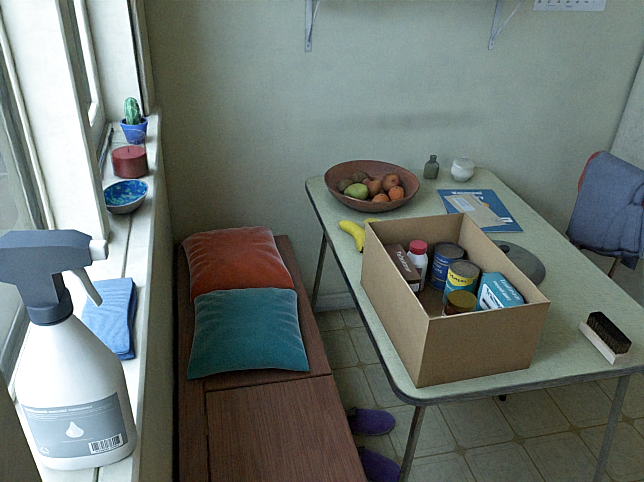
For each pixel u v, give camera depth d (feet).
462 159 6.763
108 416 1.703
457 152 7.435
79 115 2.521
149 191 3.455
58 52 2.358
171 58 5.983
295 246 7.658
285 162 6.944
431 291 4.845
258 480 4.280
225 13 5.864
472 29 6.568
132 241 2.961
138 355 2.243
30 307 1.474
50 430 1.675
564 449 6.404
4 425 0.927
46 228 2.720
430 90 6.865
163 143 6.463
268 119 6.595
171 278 6.237
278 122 6.643
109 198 3.244
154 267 4.347
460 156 7.480
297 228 7.508
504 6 6.506
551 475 6.105
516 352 3.961
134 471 1.805
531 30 6.743
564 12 6.714
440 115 7.082
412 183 6.275
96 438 1.728
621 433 6.634
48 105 2.462
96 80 4.139
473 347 3.807
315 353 5.492
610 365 4.170
